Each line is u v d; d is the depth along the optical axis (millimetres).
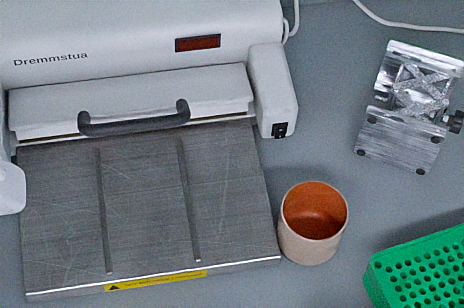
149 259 1000
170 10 1054
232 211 1037
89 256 998
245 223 1030
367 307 1020
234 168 1067
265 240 1020
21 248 1035
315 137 1136
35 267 987
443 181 1112
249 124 1101
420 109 1066
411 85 1084
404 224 1078
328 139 1136
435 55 1096
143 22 1043
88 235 1011
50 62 1041
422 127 1048
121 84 1075
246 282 1028
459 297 976
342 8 1251
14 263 1025
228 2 1065
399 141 1068
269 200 1085
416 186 1107
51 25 1033
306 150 1125
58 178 1047
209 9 1058
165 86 1072
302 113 1155
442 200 1098
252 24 1061
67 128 1050
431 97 1163
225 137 1089
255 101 1087
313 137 1136
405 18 1248
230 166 1068
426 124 1050
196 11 1056
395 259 996
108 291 1013
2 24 1030
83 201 1033
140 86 1072
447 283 984
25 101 1052
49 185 1042
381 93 1178
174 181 1054
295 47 1210
